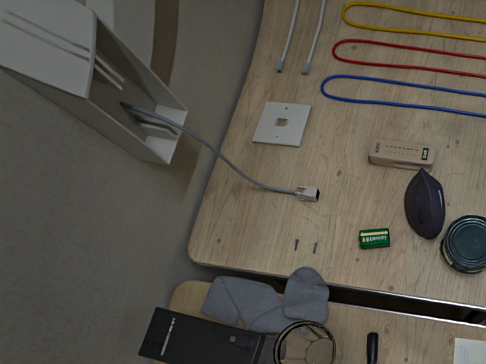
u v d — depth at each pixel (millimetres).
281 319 506
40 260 366
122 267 434
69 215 378
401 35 634
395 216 551
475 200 558
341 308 518
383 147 551
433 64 618
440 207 499
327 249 538
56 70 354
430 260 535
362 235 525
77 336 401
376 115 592
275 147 578
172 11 483
